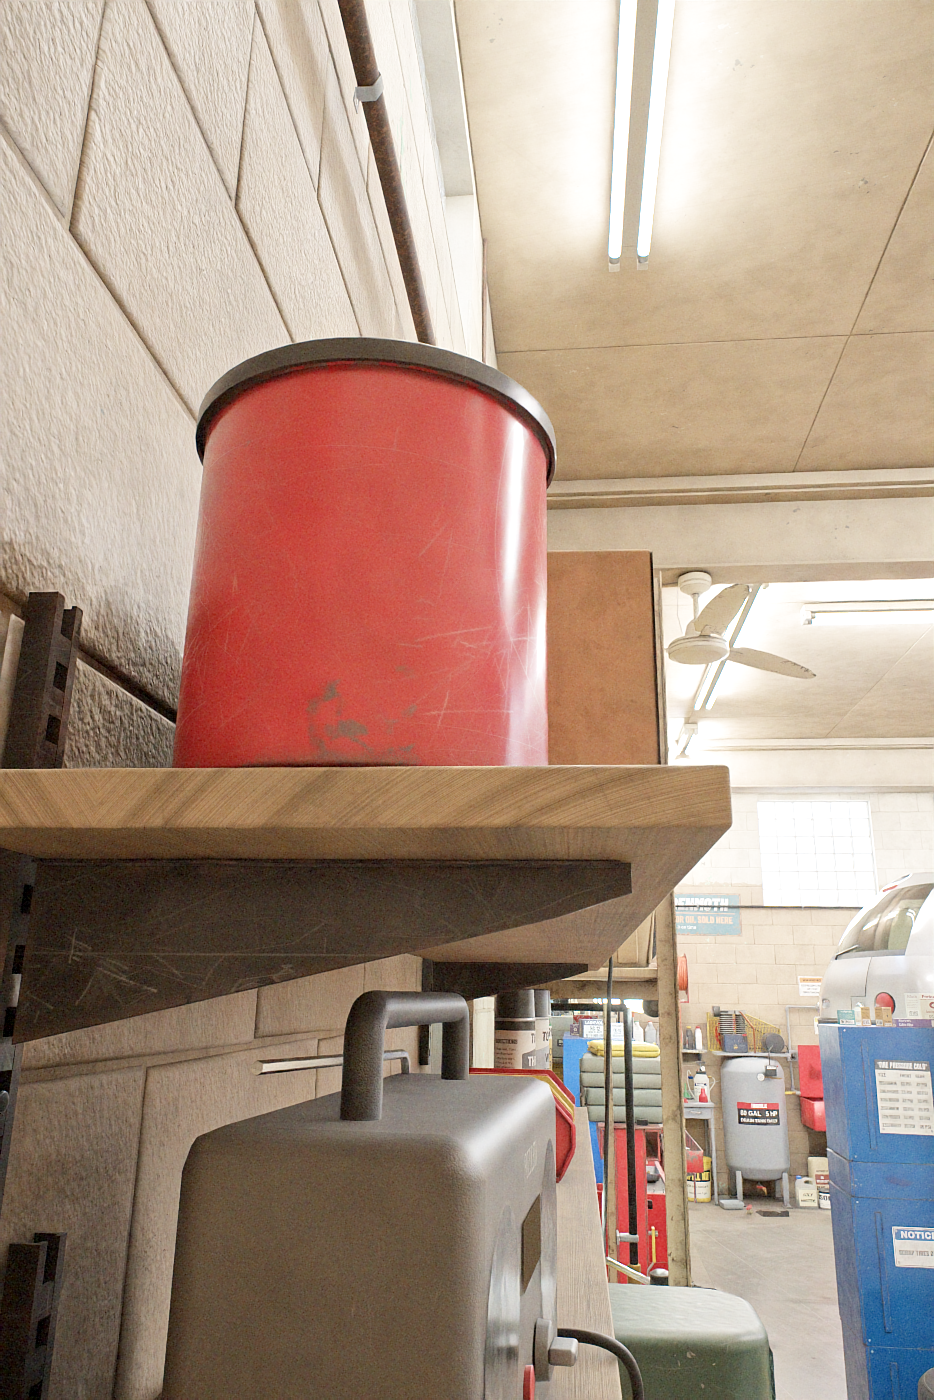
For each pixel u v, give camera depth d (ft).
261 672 1.153
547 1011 5.619
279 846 1.218
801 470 14.050
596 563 1.750
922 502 14.209
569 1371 1.867
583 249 9.972
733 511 14.469
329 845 1.203
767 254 9.997
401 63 5.040
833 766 28.469
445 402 1.261
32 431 1.506
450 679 1.162
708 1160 31.493
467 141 8.512
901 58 7.897
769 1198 31.935
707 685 22.646
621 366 11.804
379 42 4.438
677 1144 6.437
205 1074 2.177
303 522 1.194
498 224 9.668
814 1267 23.744
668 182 9.136
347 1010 3.552
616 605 1.723
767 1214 29.228
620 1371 2.677
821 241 9.814
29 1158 1.471
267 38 2.756
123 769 1.119
